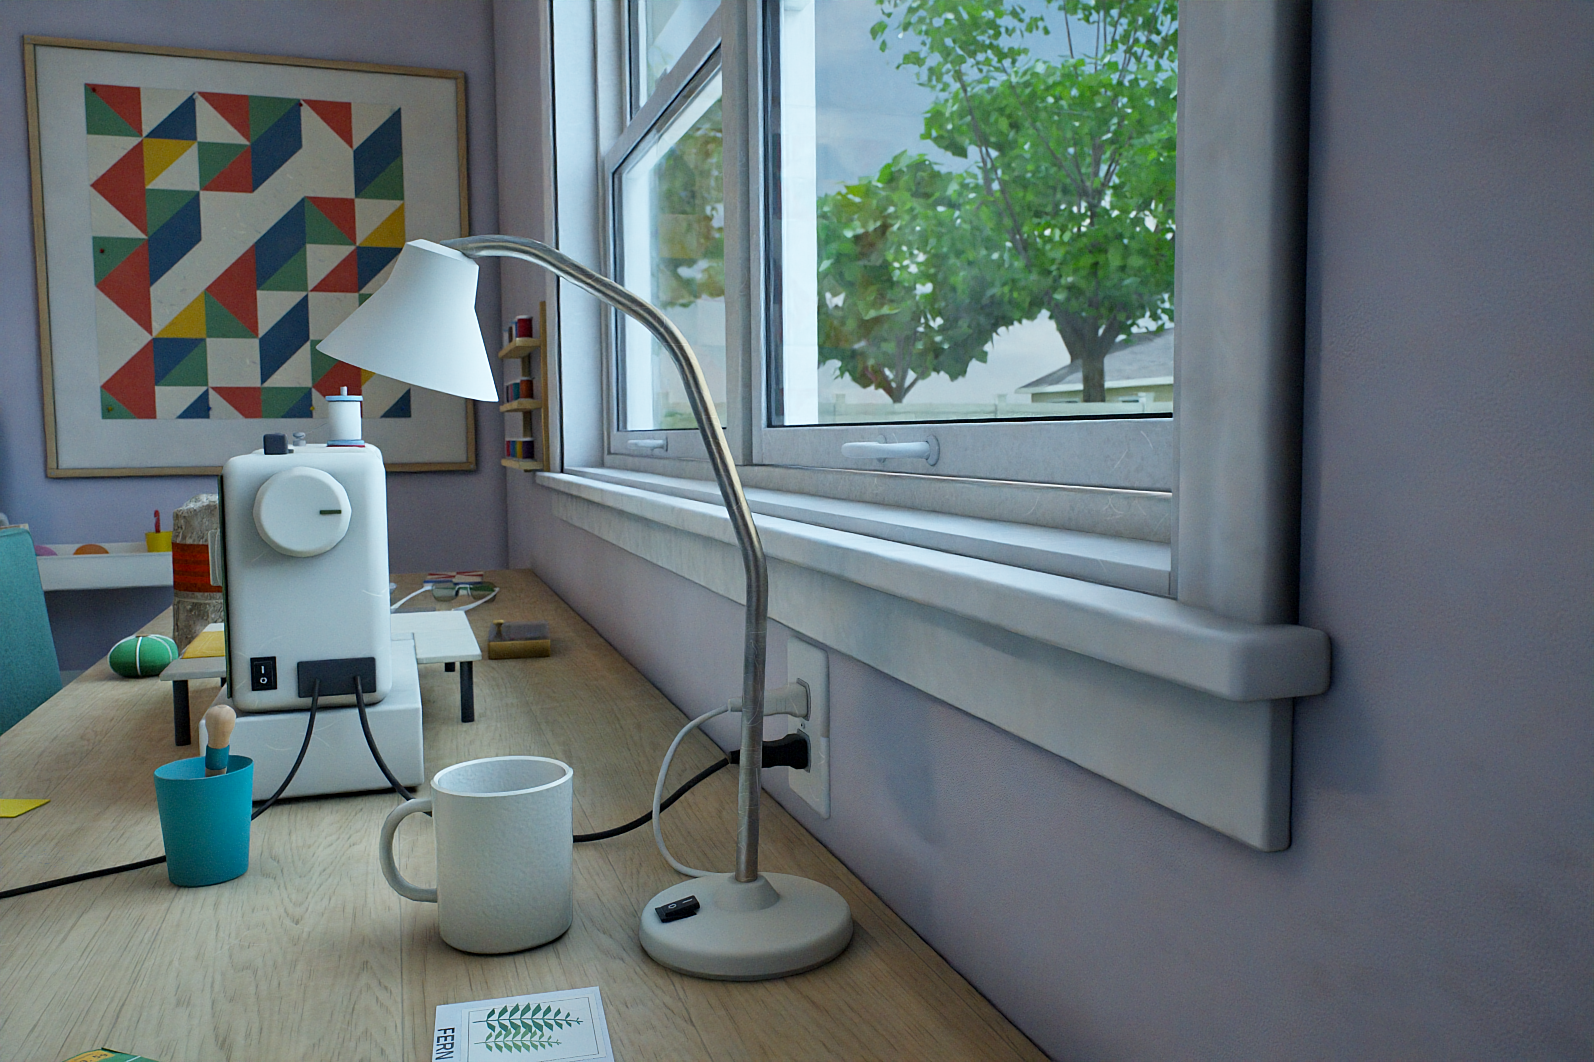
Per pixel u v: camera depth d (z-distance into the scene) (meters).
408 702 1.019
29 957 0.699
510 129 2.857
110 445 2.957
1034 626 0.503
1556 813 0.322
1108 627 0.451
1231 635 0.390
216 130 2.982
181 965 0.686
